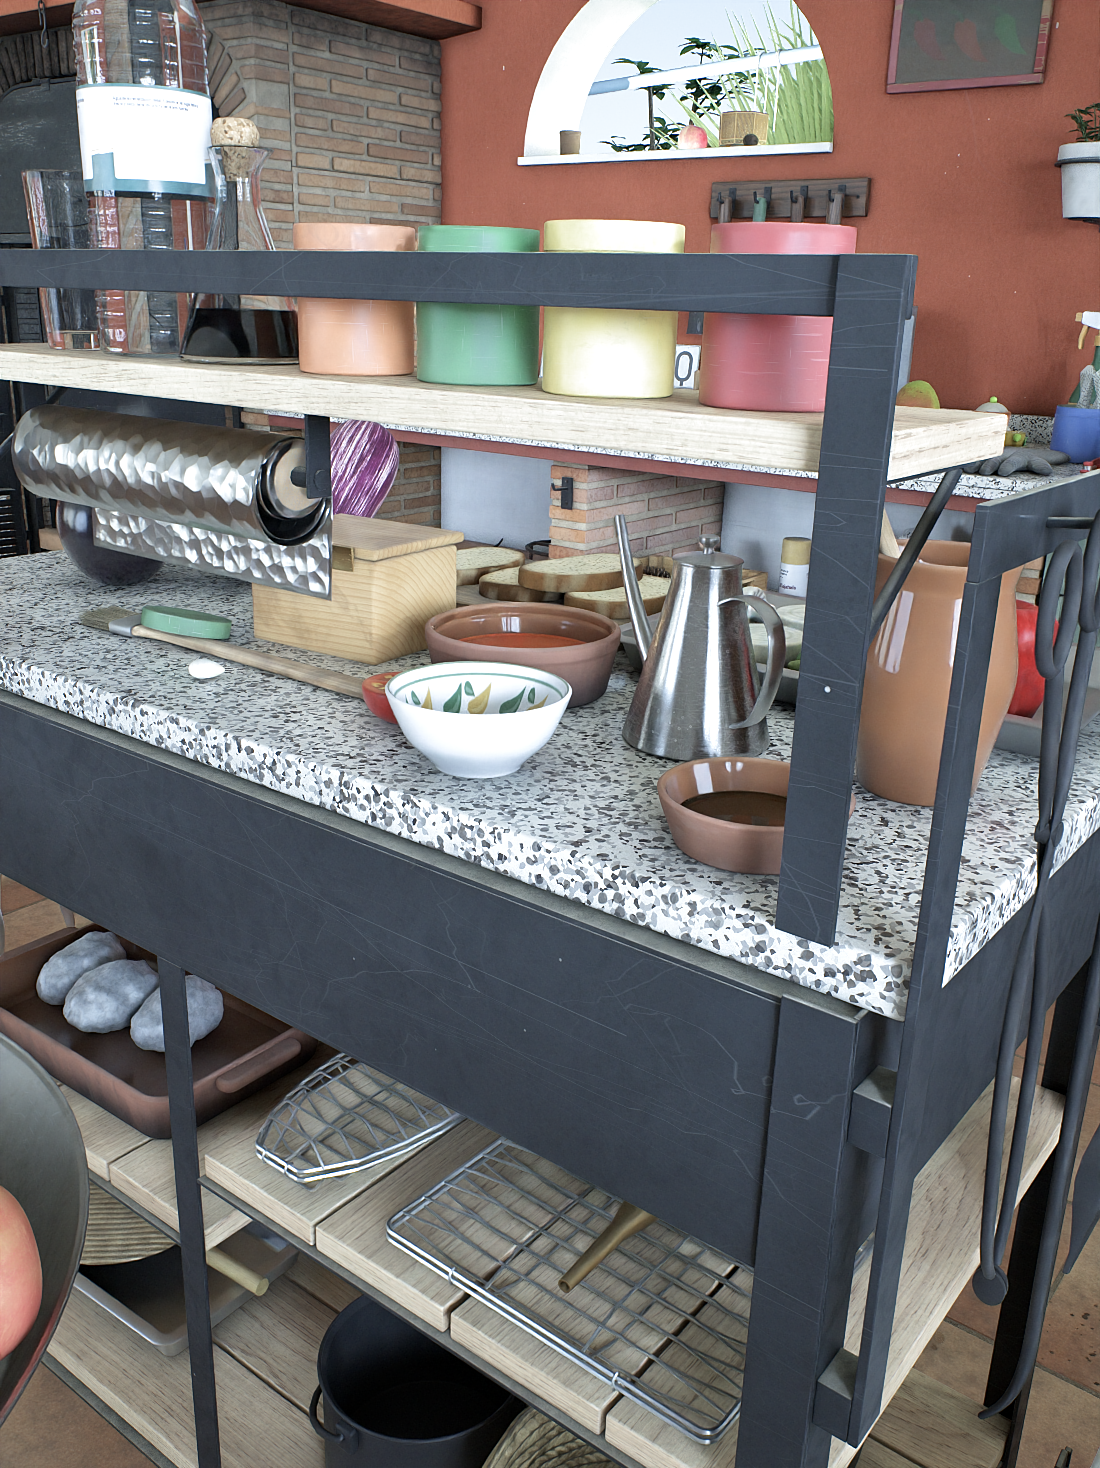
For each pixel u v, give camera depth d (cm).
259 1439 120.3
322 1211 96.3
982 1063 82.3
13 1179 60.5
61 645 107.0
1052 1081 114.6
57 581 129.6
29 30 347.4
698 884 66.9
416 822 77.5
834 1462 76.8
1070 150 239.3
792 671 95.0
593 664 93.5
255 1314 134.9
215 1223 106.3
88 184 87.0
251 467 85.0
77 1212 53.4
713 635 83.5
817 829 59.5
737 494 320.4
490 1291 89.1
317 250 76.0
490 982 75.6
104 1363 128.2
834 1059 61.3
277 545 94.9
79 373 88.6
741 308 56.1
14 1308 46.2
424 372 73.8
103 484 95.2
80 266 84.4
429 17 321.4
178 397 82.6
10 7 333.7
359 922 81.8
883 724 76.6
